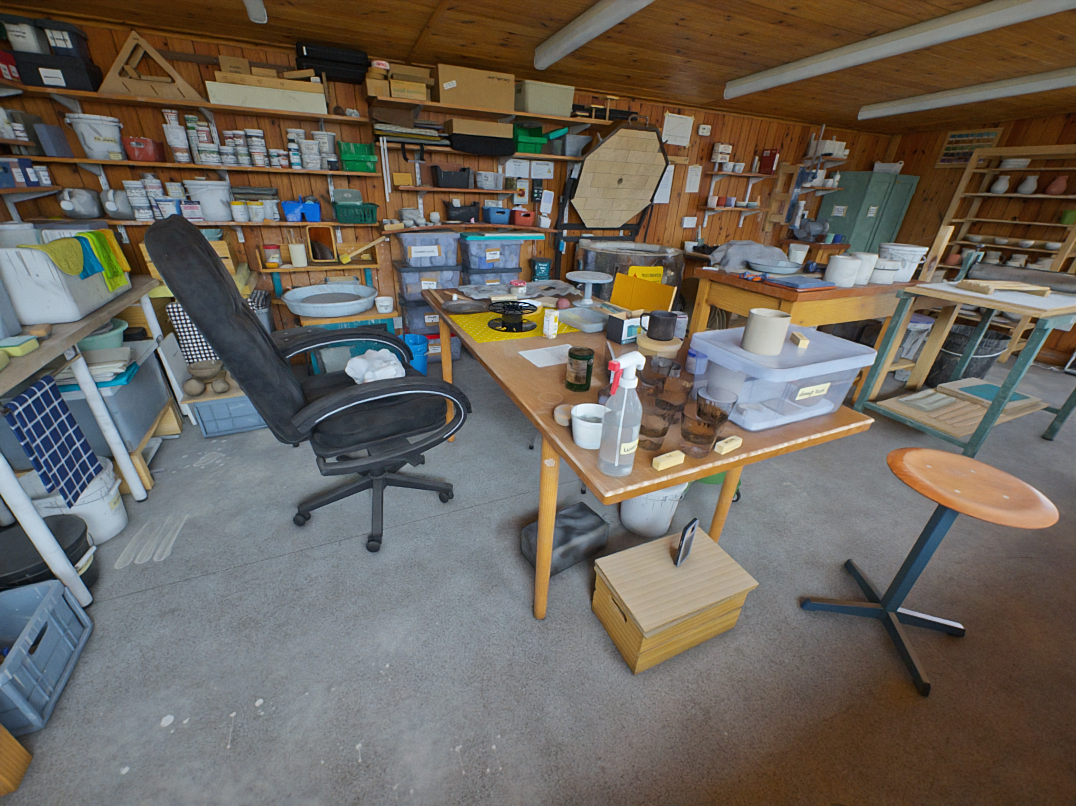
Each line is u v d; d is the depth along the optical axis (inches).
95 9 79.52
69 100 84.56
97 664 47.79
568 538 61.21
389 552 63.74
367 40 91.84
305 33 88.75
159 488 74.41
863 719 45.88
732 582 50.93
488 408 105.57
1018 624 57.06
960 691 48.92
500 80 105.82
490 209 120.84
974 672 50.97
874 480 85.00
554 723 44.36
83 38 82.42
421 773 40.19
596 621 54.97
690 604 47.99
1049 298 80.74
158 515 68.63
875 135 180.25
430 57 101.42
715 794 39.66
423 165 115.86
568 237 139.89
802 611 57.52
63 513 58.39
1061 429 107.76
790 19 78.13
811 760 42.36
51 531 54.29
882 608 55.16
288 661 48.92
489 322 68.19
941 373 125.09
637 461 35.51
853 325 123.37
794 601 58.89
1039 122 146.50
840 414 44.71
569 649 51.51
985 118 152.22
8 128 72.78
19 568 49.05
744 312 96.20
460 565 62.11
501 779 40.02
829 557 66.34
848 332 124.82
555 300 80.71
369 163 103.87
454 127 106.22
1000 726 45.81
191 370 89.32
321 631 52.29
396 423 58.67
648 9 75.34
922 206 178.51
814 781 40.84
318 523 68.46
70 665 46.68
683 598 48.66
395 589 58.05
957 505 42.24
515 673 48.73
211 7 77.83
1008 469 90.47
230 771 39.75
